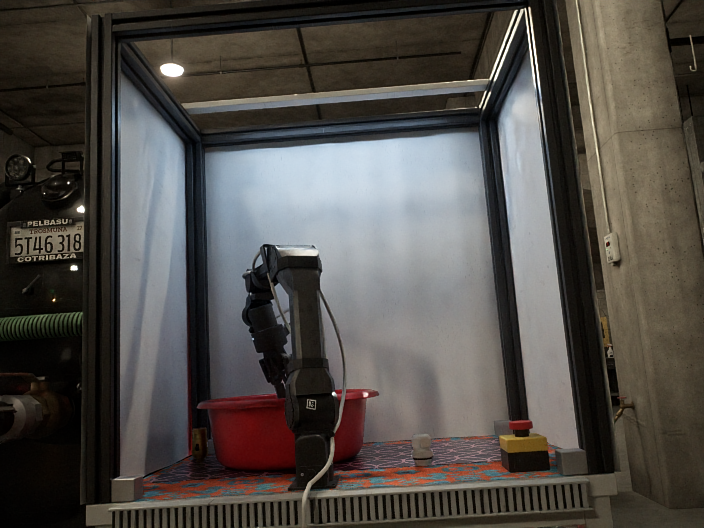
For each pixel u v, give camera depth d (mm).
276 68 8260
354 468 1171
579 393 988
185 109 1568
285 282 1107
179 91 9270
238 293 1660
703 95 10677
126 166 1276
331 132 1679
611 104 4216
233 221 1695
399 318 1632
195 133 1644
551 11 1103
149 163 1419
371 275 1651
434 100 10185
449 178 1686
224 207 1700
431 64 8956
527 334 1506
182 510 955
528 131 1359
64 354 2283
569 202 1045
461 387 1590
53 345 2280
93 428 1012
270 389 1607
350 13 1125
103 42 1141
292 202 1699
